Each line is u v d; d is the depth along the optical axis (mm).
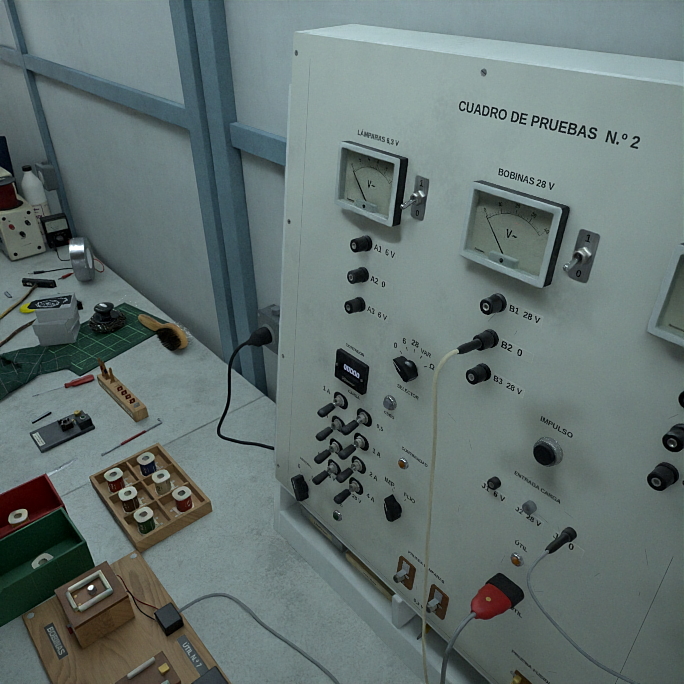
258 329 1343
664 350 523
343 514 967
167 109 1381
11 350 1695
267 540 1140
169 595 1035
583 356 583
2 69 2348
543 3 662
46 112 2124
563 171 553
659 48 592
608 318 555
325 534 1077
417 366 758
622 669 636
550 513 658
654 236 507
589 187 538
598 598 638
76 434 1387
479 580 768
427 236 694
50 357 1644
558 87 537
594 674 666
